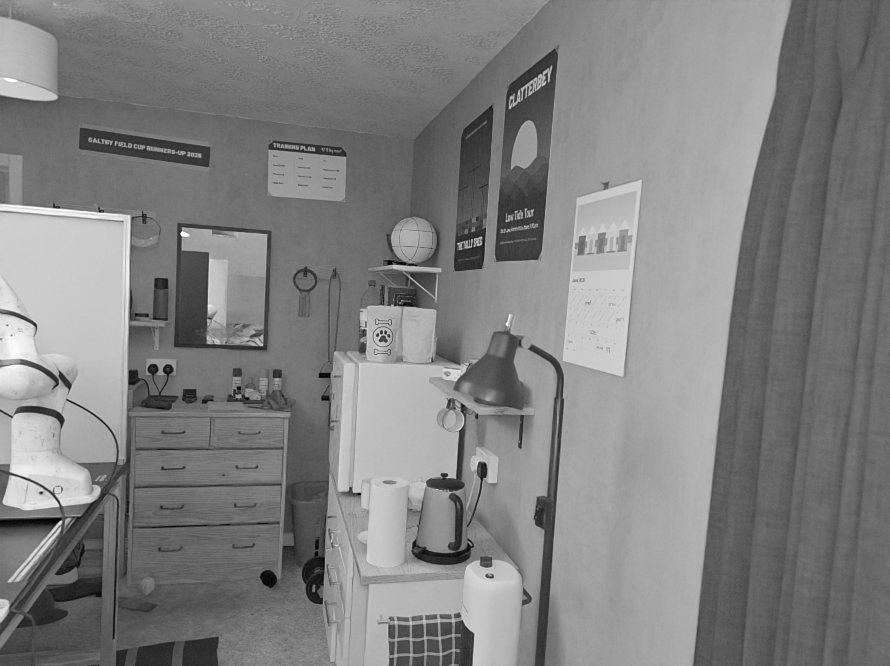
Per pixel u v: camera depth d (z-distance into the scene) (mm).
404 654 1790
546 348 1818
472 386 1235
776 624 876
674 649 1210
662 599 1251
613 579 1426
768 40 1039
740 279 957
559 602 1679
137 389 3488
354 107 3165
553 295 1787
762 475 869
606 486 1469
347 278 3707
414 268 2965
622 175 1455
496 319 2234
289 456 3719
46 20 2329
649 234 1340
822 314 795
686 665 1175
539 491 1827
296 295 3646
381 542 1844
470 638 1647
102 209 3353
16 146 3250
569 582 1629
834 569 743
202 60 2632
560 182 1772
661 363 1281
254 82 2874
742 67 1094
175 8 2143
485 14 2035
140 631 2774
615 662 1407
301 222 3616
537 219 1913
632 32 1441
